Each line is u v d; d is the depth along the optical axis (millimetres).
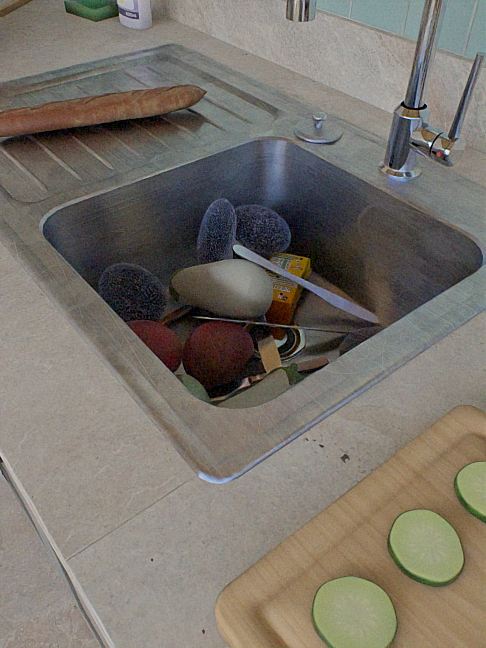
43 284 548
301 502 387
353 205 735
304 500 389
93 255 714
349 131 799
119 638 325
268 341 708
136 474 402
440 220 641
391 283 733
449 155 637
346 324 766
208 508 384
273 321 763
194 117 844
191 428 428
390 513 358
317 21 885
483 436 404
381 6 800
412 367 478
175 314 764
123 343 493
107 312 521
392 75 820
